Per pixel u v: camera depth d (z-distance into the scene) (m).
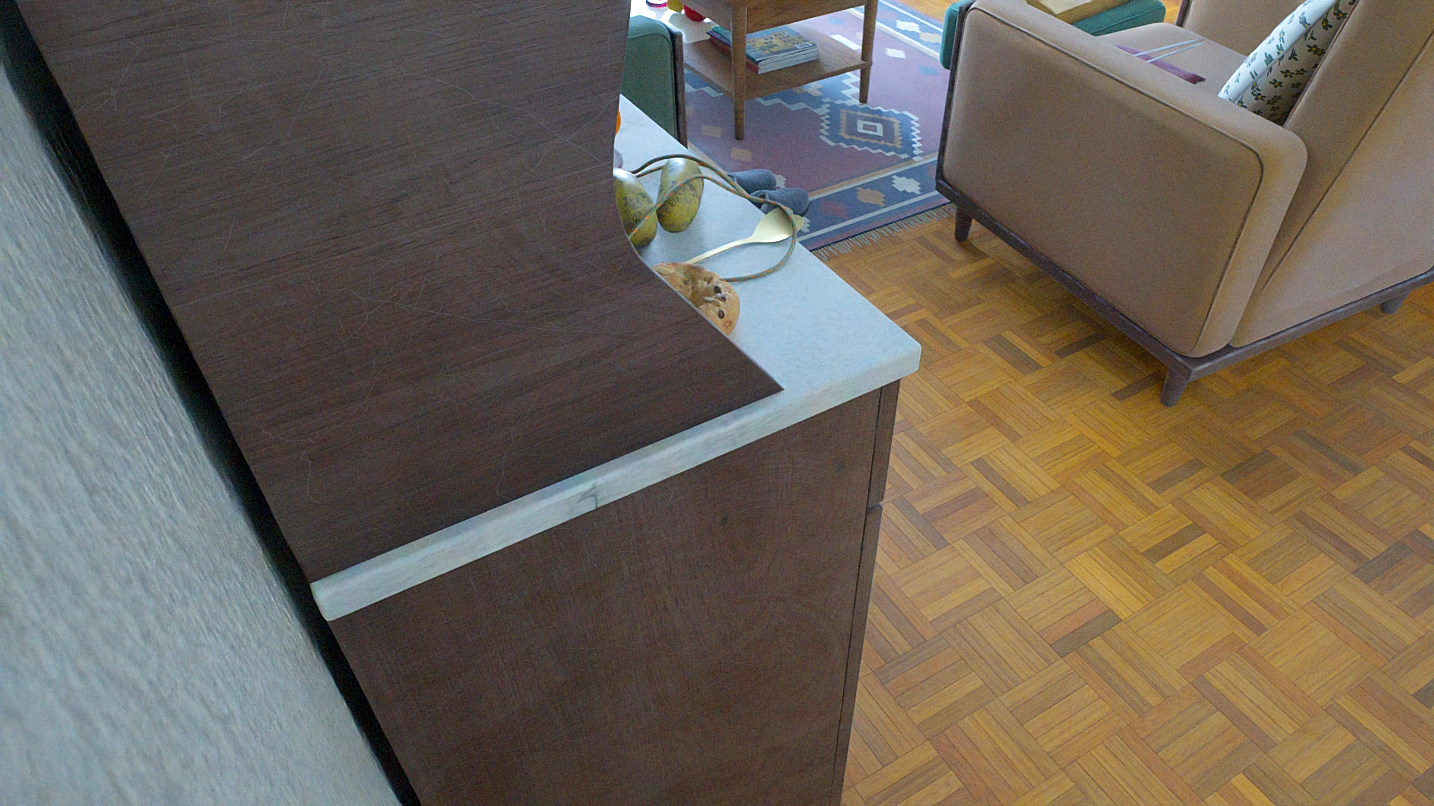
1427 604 1.519
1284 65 1.587
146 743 0.188
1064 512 1.675
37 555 0.170
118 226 0.439
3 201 0.247
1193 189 1.585
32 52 0.392
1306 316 1.801
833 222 2.390
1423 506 1.673
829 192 2.501
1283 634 1.481
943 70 3.071
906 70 3.074
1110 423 1.843
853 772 1.324
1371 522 1.648
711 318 0.633
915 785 1.309
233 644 0.315
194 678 0.246
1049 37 1.803
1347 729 1.361
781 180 2.551
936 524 1.659
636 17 1.889
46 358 0.228
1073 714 1.385
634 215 0.710
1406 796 1.286
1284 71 1.594
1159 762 1.328
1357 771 1.314
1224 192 1.535
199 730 0.230
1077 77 1.745
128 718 0.183
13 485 0.172
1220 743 1.348
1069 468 1.755
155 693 0.207
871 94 2.943
